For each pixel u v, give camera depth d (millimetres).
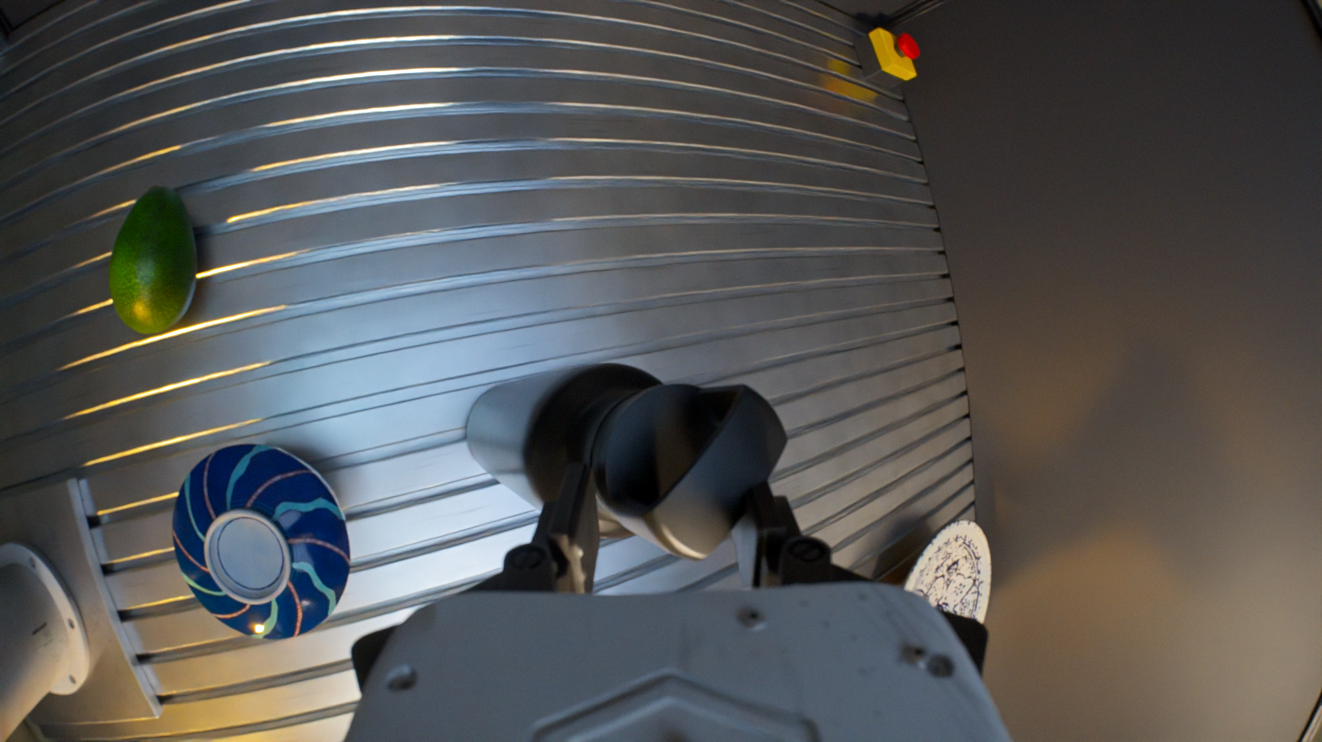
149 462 219
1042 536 620
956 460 688
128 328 210
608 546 402
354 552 300
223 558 177
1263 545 303
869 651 67
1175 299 402
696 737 55
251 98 257
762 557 122
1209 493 383
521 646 69
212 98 231
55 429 173
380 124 310
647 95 430
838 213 559
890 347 600
